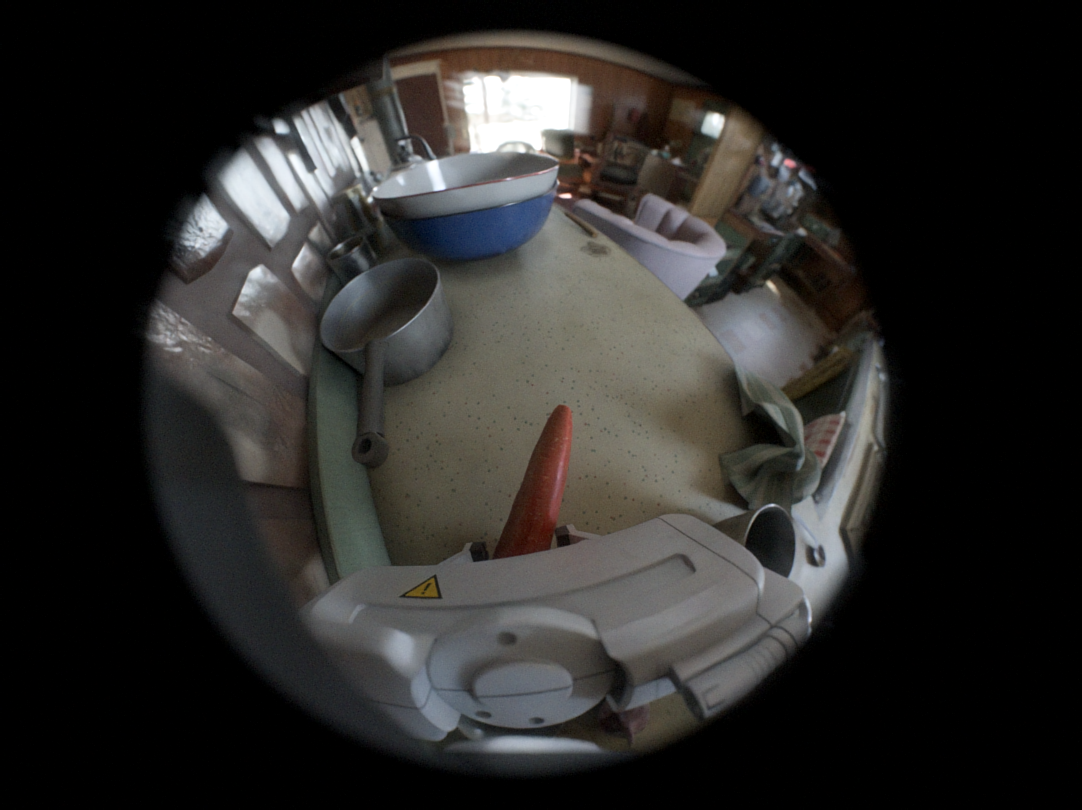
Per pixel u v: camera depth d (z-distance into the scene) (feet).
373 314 1.051
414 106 4.616
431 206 0.759
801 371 4.097
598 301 1.088
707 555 0.197
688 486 0.701
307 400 0.651
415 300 1.114
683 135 6.534
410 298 1.099
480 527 0.698
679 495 0.692
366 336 1.064
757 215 2.959
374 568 0.333
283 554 0.322
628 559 0.257
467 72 3.905
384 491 0.753
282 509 0.395
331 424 0.667
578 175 7.045
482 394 0.896
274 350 0.514
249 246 0.416
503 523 0.701
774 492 0.599
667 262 2.297
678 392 0.859
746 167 2.071
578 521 0.690
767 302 5.333
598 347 0.965
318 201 0.917
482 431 0.834
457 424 0.850
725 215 3.179
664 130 7.178
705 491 0.685
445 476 0.772
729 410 0.809
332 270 0.989
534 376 0.918
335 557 0.434
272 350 0.509
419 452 0.811
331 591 0.228
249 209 0.374
